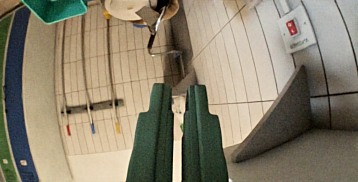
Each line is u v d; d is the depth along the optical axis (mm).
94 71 1356
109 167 1309
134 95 1422
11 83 723
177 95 957
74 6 271
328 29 199
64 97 1199
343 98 193
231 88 630
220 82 720
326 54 219
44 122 983
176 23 1324
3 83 696
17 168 666
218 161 59
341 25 168
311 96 274
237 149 239
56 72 1262
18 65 750
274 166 180
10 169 637
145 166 55
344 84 188
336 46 192
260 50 419
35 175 714
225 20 570
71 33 1321
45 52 1081
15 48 743
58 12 261
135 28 1472
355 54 155
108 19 1341
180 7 1116
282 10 300
